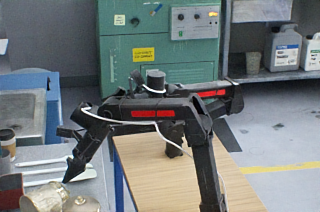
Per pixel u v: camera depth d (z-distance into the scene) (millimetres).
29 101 2589
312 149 3807
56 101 2919
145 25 3892
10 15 4343
